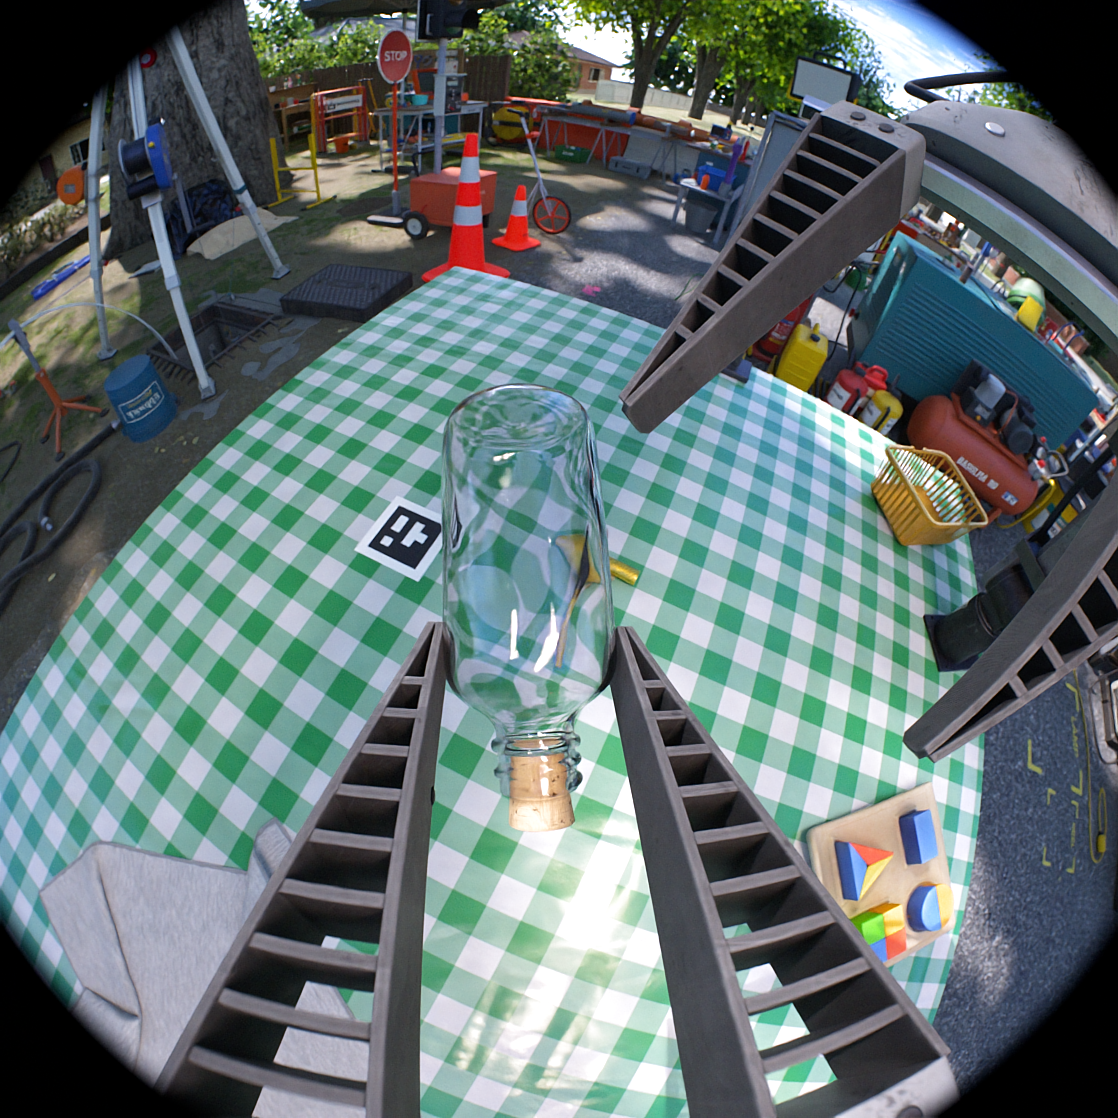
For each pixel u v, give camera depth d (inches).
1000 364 65.08
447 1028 9.51
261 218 115.36
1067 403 59.68
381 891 2.56
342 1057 8.20
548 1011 10.23
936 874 12.45
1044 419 65.79
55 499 52.62
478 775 14.12
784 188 3.42
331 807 2.44
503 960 11.04
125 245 110.82
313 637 15.65
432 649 3.86
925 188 3.26
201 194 99.42
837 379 75.56
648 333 29.06
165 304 86.77
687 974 2.03
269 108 114.38
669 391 3.96
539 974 10.91
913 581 21.05
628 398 3.83
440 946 11.01
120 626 14.17
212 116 47.63
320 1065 7.84
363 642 15.87
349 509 18.71
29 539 46.02
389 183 143.71
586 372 25.58
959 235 141.33
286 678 14.69
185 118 84.33
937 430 69.29
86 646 13.33
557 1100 8.38
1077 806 46.36
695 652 17.41
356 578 17.13
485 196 107.24
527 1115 7.95
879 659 18.26
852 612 19.40
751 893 2.20
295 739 13.67
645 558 19.36
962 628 17.27
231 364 73.70
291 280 93.09
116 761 11.53
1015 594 14.46
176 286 53.44
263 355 75.82
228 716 13.54
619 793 14.36
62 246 118.22
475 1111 7.85
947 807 14.69
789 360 78.00
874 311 80.53
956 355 70.25
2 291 96.76
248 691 14.16
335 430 20.99
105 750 11.58
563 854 13.11
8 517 46.80
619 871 12.98
